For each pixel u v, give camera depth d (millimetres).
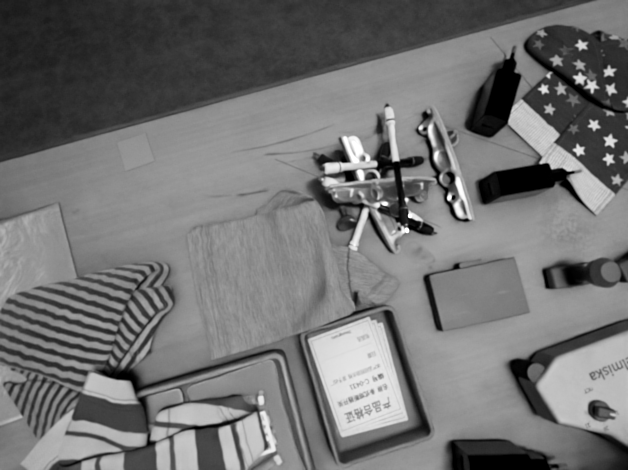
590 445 389
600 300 413
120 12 1301
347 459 363
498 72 410
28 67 1267
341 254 401
